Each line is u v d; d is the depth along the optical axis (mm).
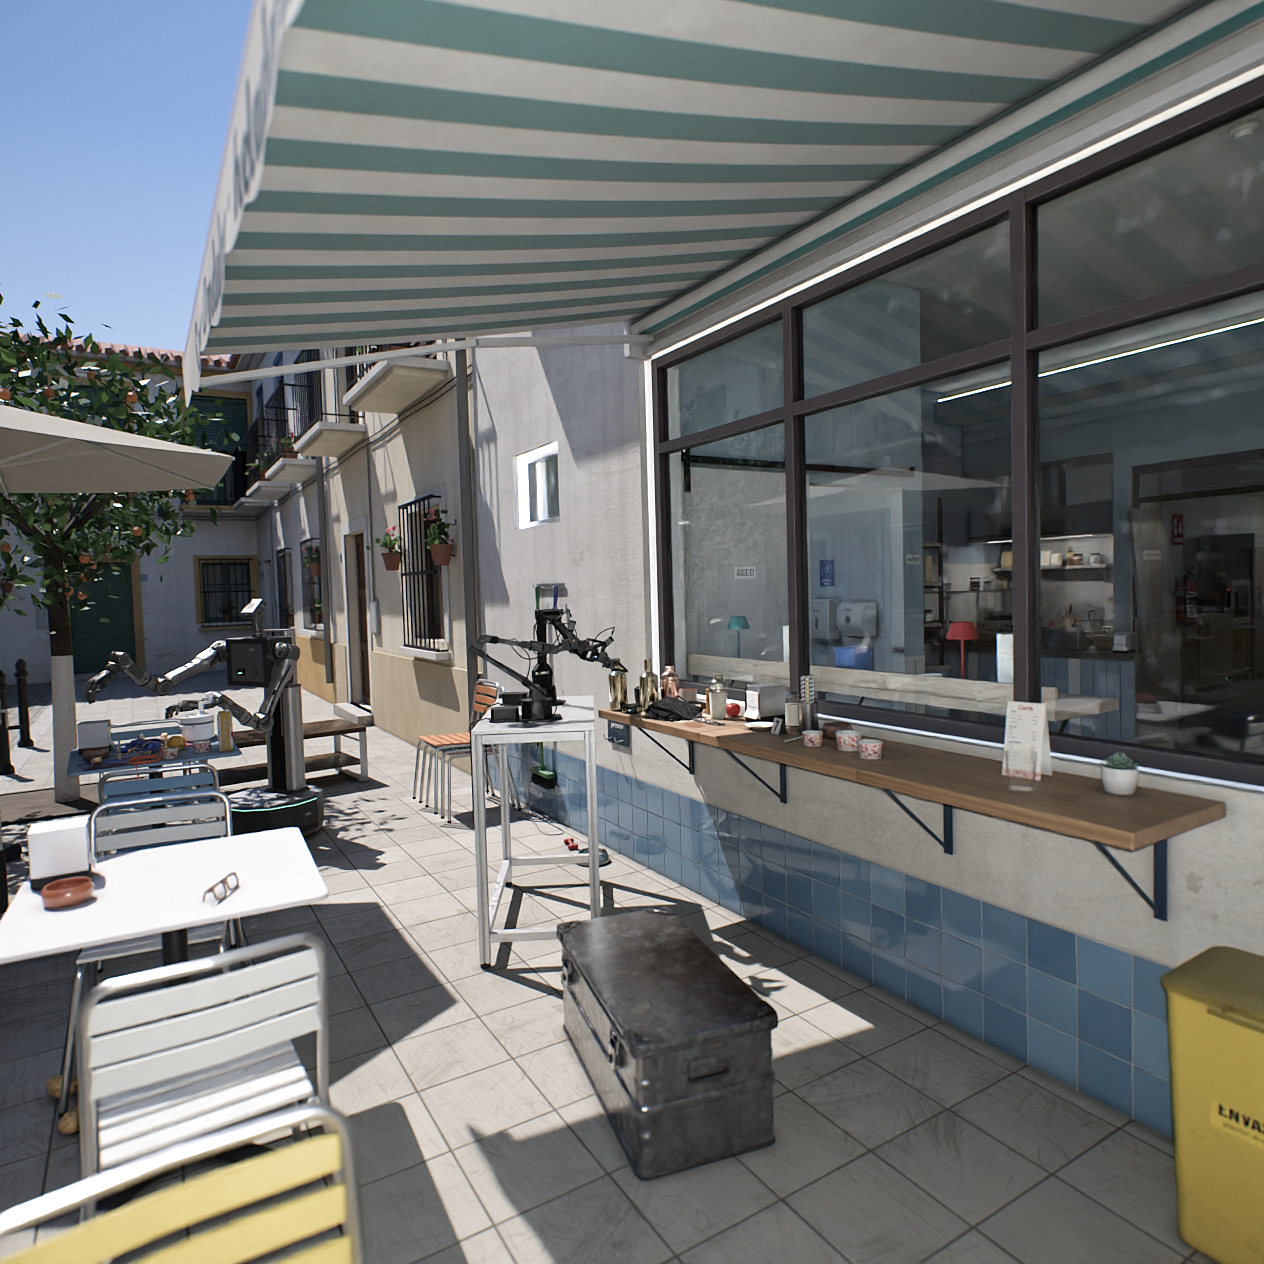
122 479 4511
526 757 5616
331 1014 2899
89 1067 1478
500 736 3180
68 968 3325
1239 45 1897
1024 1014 2483
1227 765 2061
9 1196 2052
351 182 1869
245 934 3612
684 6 1439
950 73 1947
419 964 3271
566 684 5046
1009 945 2513
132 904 2005
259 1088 1762
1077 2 1737
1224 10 1812
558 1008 2896
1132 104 2053
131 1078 1521
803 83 1818
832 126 2097
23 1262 916
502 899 3937
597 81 1626
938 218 2586
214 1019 1579
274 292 2502
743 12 1494
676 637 4204
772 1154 2124
